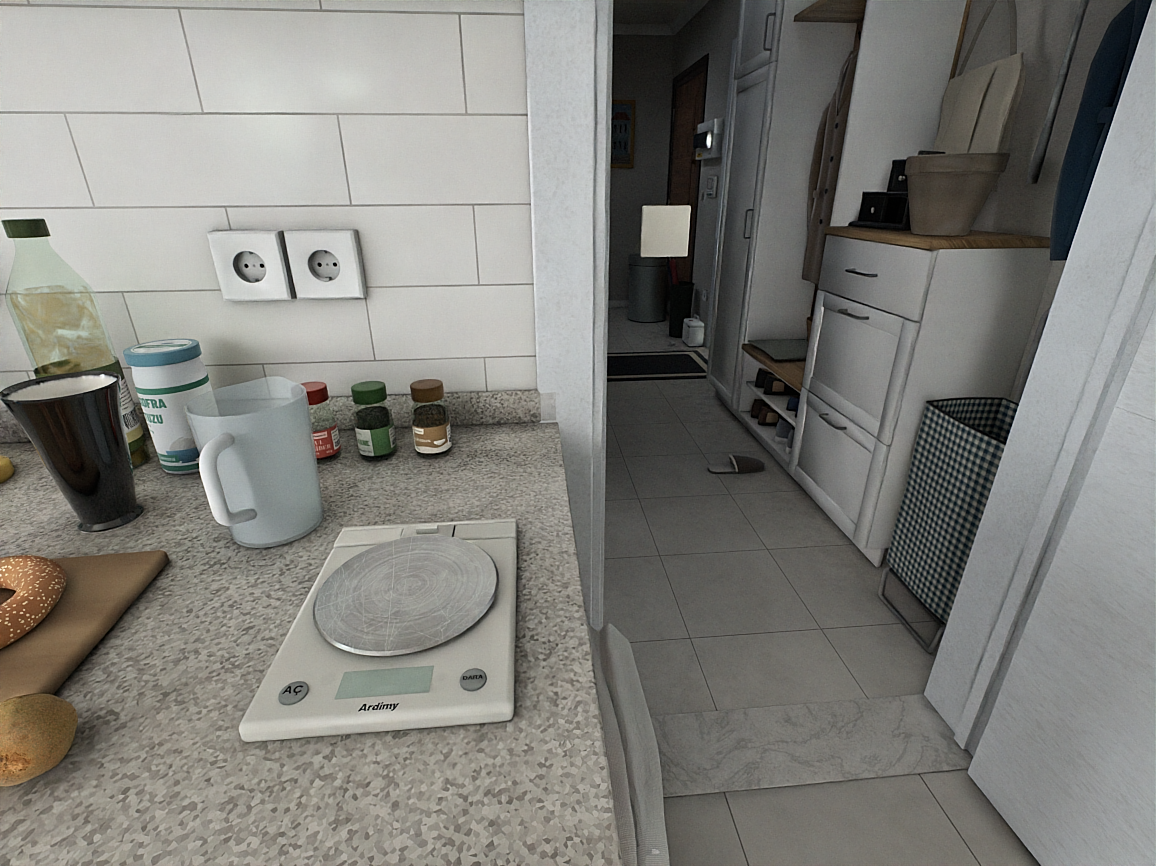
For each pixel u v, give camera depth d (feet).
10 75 2.005
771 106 8.110
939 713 4.563
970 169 4.903
